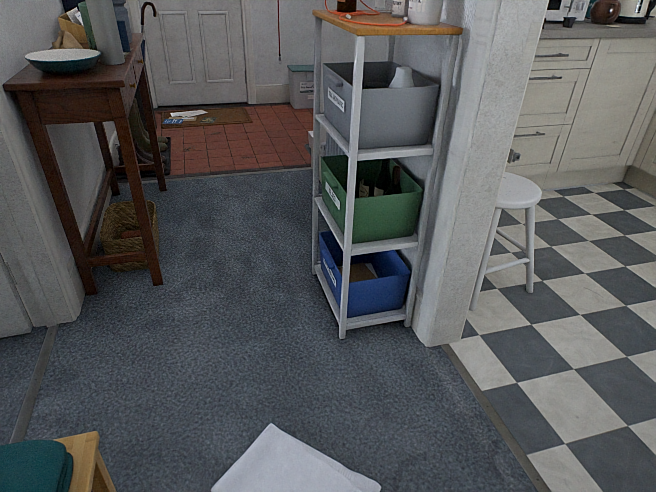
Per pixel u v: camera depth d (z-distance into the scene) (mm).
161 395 1386
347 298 1506
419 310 1591
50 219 1556
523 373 1505
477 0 1084
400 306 1661
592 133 2515
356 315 1622
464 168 1224
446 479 1189
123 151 1514
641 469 1230
